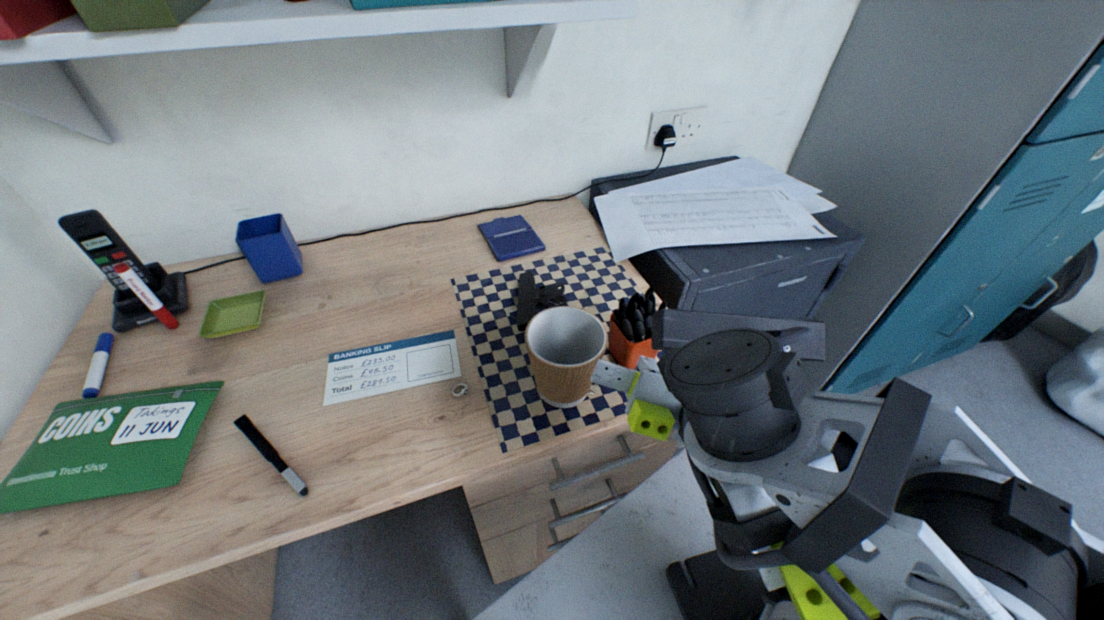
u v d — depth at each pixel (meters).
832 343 1.181
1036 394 1.439
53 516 0.460
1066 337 1.595
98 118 0.618
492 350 0.636
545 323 0.551
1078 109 0.690
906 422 0.185
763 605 0.394
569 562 0.429
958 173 0.819
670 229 0.822
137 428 0.505
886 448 0.176
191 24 0.419
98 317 0.686
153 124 0.648
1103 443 1.305
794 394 0.198
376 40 0.673
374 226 0.887
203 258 0.803
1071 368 1.372
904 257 0.949
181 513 0.464
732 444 0.215
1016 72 0.710
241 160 0.721
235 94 0.658
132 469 0.474
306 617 0.981
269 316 0.689
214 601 0.801
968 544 0.166
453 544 1.097
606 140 0.937
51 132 0.613
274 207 0.792
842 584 0.218
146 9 0.393
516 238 0.832
